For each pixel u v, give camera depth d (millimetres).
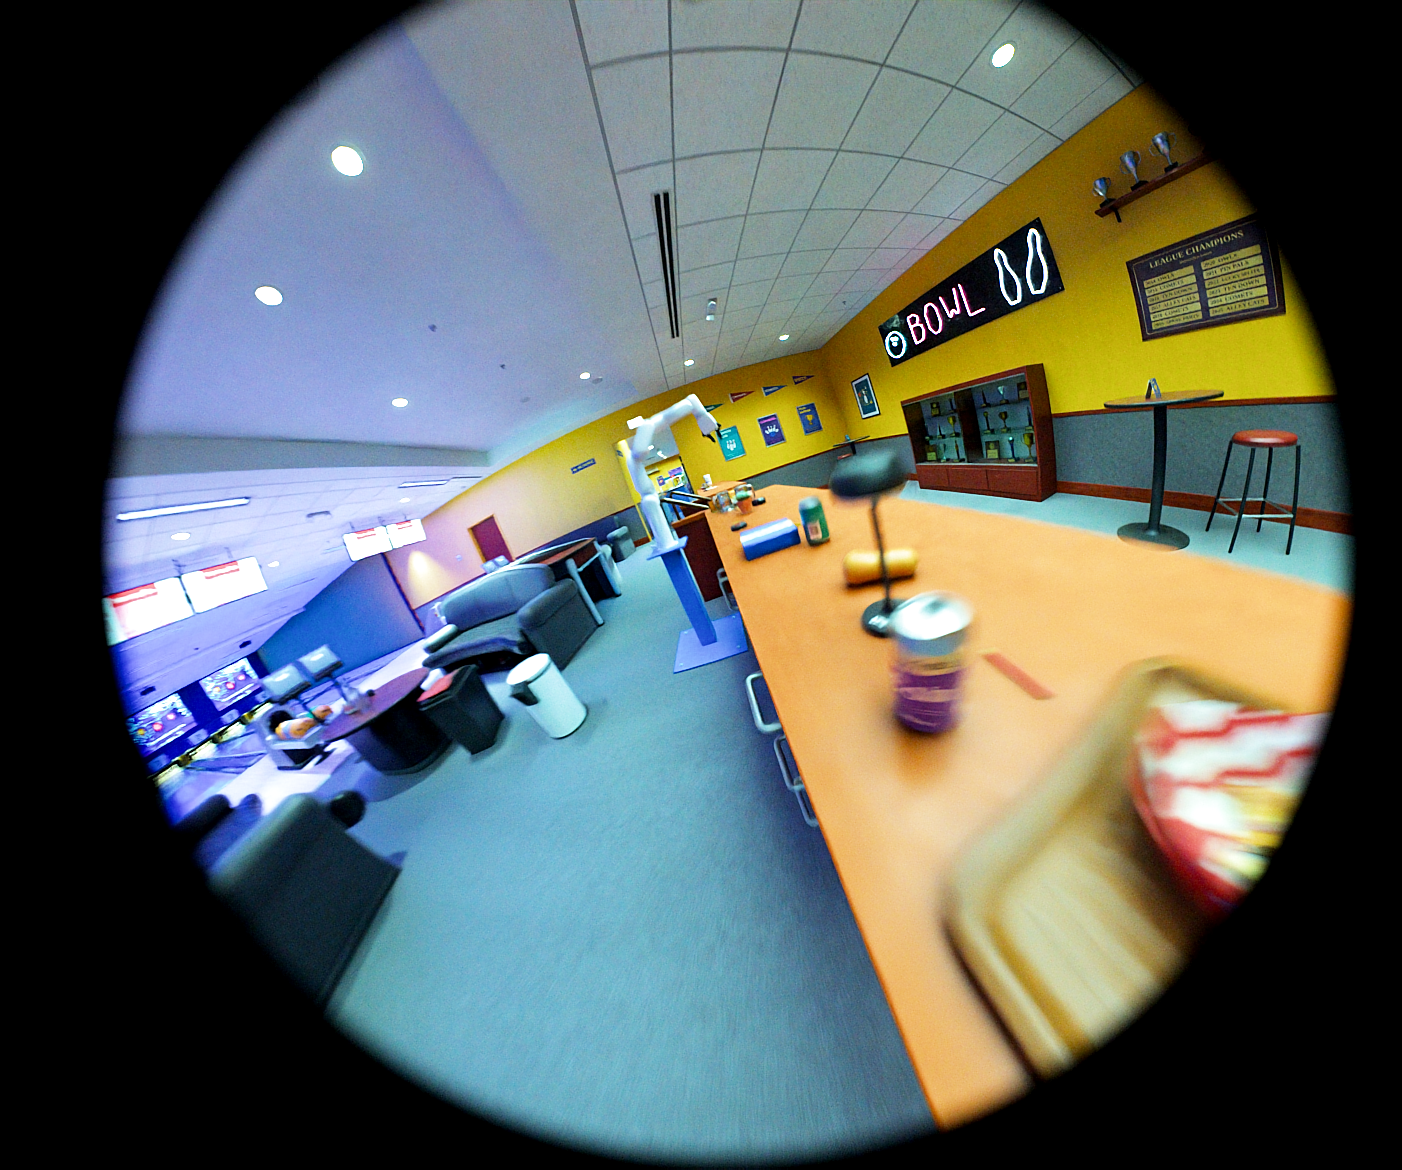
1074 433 1791
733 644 1640
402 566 5538
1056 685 163
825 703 281
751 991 249
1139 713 94
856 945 291
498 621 2447
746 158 1021
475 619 2549
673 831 688
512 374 2995
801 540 812
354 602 5429
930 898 88
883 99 593
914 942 70
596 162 811
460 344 1956
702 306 2860
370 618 5644
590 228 1262
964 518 543
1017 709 169
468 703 1247
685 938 378
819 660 349
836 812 168
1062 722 135
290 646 5108
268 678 752
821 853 519
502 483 5585
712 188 1227
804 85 555
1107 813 67
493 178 757
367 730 922
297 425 1196
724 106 656
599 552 3154
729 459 6183
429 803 837
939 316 2714
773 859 541
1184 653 95
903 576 439
